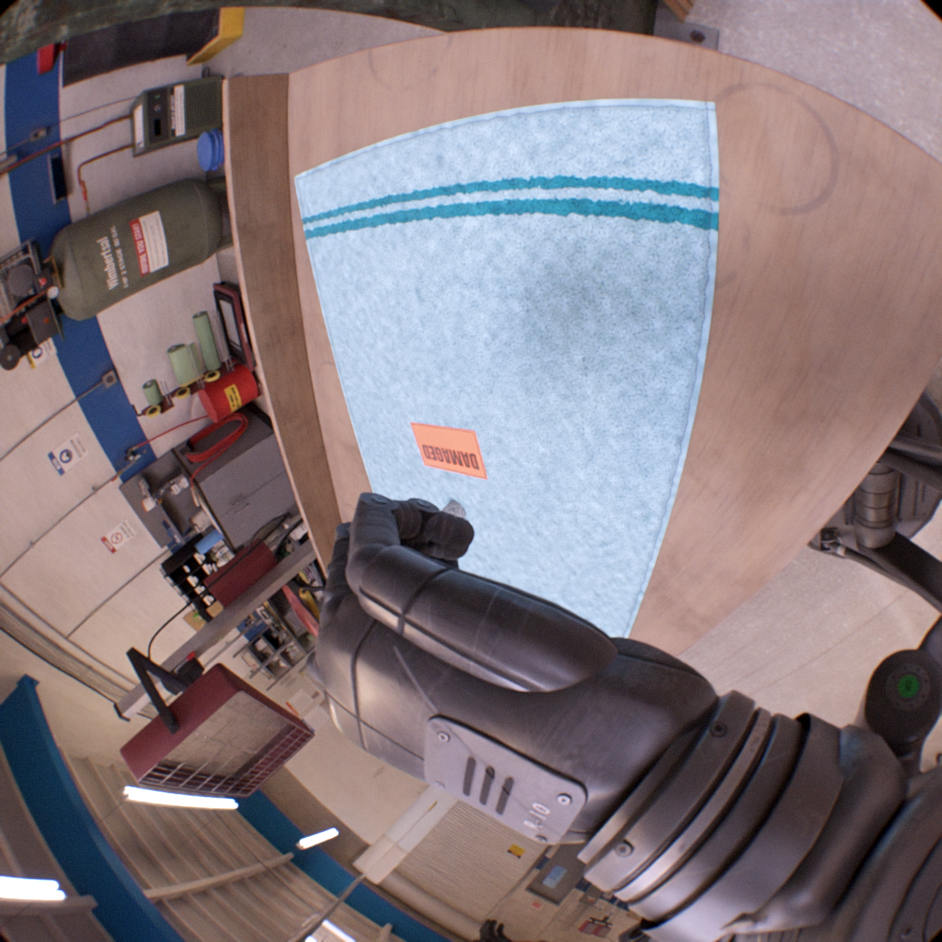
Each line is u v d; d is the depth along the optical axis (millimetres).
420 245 293
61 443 1980
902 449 431
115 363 2165
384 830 4079
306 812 6640
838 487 189
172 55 928
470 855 6324
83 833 1212
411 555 98
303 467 606
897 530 590
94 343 1936
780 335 175
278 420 518
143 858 2038
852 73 244
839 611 1017
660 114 140
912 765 150
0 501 1573
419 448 450
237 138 257
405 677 87
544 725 73
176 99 1147
